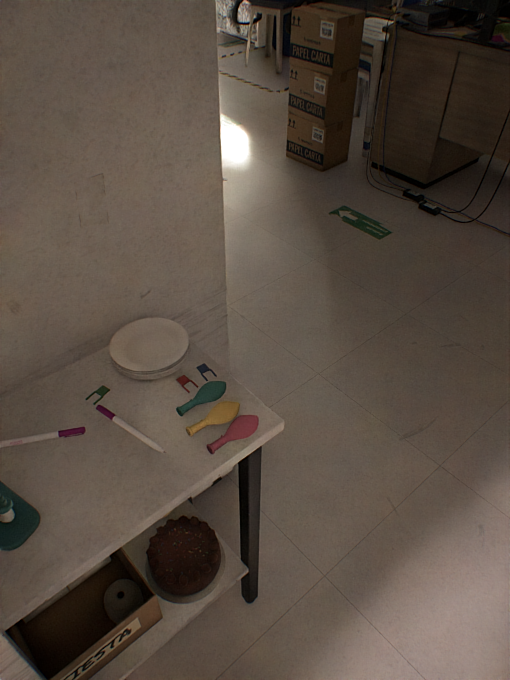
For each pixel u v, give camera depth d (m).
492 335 2.089
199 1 0.773
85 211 0.830
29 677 0.695
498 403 1.835
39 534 0.719
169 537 1.175
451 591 1.373
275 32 4.666
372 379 1.915
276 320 2.149
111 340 0.949
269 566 1.418
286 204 2.839
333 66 2.735
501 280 2.353
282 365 1.964
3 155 0.705
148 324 0.989
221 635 1.294
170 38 0.774
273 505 1.549
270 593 1.367
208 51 0.826
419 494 1.577
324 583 1.386
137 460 0.806
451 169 3.034
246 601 1.348
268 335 2.083
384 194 2.925
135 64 0.759
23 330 0.868
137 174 0.857
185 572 1.119
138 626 1.055
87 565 0.697
